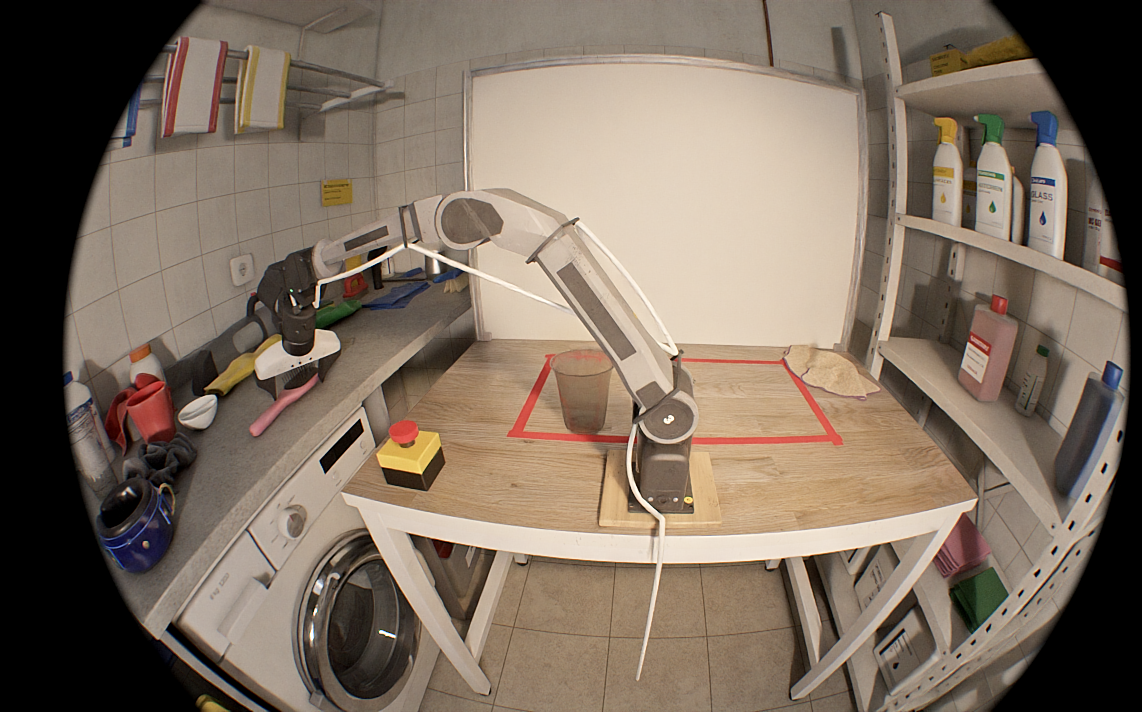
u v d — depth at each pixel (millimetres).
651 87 744
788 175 787
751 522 438
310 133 989
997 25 305
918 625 566
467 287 1260
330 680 405
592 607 1144
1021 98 284
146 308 474
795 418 647
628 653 973
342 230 1297
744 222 845
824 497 461
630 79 741
